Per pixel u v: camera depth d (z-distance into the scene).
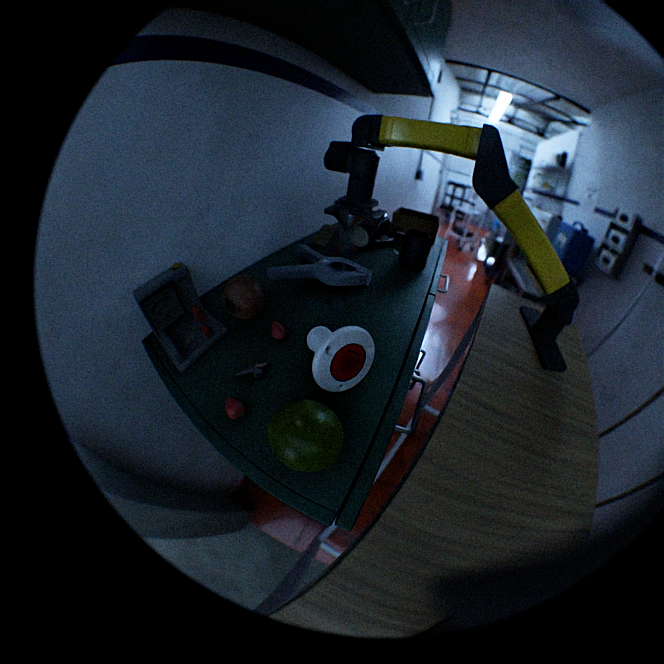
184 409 0.141
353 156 0.361
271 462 0.139
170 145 0.147
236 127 0.248
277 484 0.121
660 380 0.278
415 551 0.078
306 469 0.117
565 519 0.069
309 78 0.326
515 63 0.872
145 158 0.116
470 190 6.236
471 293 2.243
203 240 0.287
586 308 1.055
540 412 0.222
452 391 0.263
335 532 0.420
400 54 0.288
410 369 0.287
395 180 1.283
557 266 0.285
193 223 0.253
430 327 1.673
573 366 0.304
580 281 1.178
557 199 1.770
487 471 0.156
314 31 0.184
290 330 0.302
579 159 1.271
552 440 0.179
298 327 0.311
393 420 0.216
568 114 1.610
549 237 1.562
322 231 0.597
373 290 0.434
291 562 0.223
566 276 0.279
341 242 0.616
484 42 0.749
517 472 0.149
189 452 0.251
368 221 0.402
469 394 0.251
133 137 0.077
